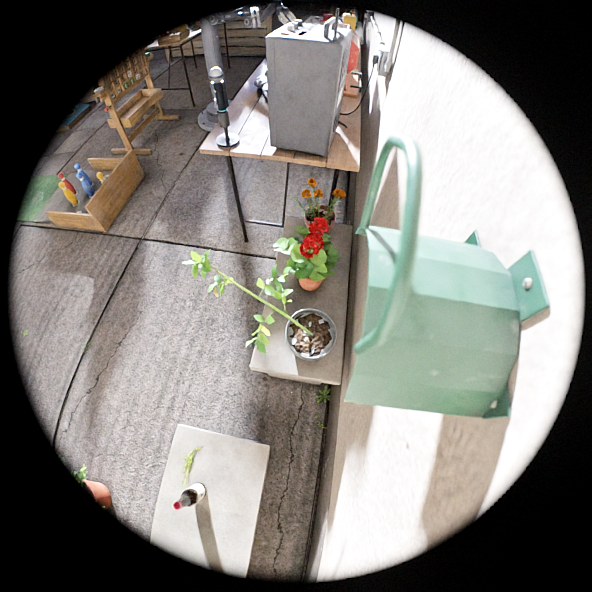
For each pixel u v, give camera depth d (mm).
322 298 1047
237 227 1798
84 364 1303
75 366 1293
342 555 541
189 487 807
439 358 209
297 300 1038
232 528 819
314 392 1294
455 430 274
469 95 326
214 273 1612
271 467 1125
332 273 918
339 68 723
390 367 214
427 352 209
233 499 869
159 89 2192
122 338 1387
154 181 2023
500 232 253
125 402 1226
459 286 218
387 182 796
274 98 854
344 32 741
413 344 208
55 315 1429
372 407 598
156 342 1387
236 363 1351
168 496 857
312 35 694
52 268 1593
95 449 1103
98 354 1336
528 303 199
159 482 1064
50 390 1214
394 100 817
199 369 1328
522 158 220
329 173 2118
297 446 1173
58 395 1208
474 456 230
